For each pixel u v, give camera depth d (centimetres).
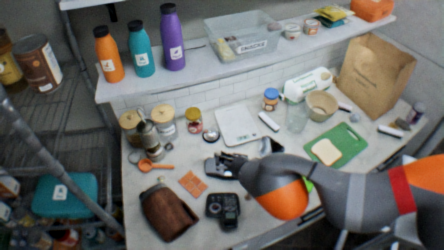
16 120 30.0
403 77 81.7
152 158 78.8
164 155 82.8
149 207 54.2
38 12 66.7
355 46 98.2
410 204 24.5
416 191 25.1
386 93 80.9
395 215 25.5
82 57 77.6
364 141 77.9
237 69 70.4
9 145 80.9
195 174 75.0
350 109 93.8
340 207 31.6
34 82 53.7
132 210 60.4
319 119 89.2
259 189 43.4
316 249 87.1
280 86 118.1
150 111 96.2
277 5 96.7
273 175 43.4
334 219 31.3
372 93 88.9
